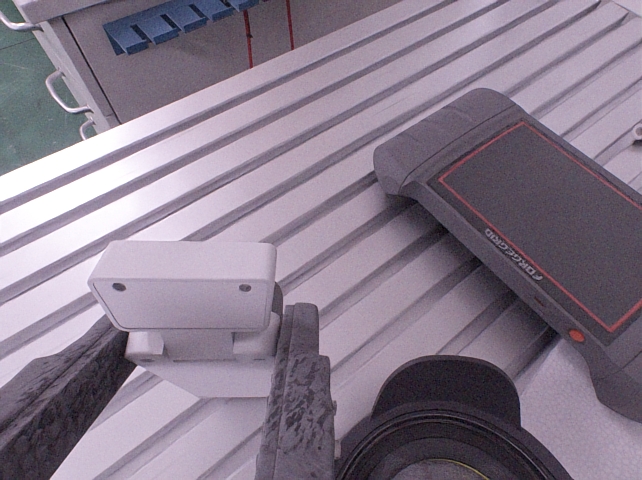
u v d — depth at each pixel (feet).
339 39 1.247
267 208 0.932
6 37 4.991
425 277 0.874
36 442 0.264
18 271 0.819
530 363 0.820
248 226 0.905
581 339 0.717
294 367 0.314
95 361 0.335
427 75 1.194
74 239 0.861
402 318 0.866
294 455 0.230
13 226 0.867
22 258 0.833
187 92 2.398
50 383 0.296
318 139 1.045
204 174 0.966
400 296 0.848
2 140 4.241
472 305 0.850
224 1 2.075
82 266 0.833
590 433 0.731
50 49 2.442
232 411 0.720
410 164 0.862
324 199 0.955
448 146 0.893
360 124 1.081
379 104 1.122
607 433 0.733
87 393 0.324
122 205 0.910
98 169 0.987
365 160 1.021
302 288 0.842
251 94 1.129
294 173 0.986
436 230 0.972
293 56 1.195
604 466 0.707
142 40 1.759
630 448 0.724
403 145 0.889
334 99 1.120
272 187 0.962
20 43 4.959
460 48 1.271
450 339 0.811
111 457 0.675
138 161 0.972
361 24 1.291
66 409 0.294
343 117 1.125
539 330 0.833
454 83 1.187
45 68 4.787
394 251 0.900
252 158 1.002
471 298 0.857
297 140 1.063
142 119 1.036
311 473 0.219
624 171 1.061
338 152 1.034
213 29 2.211
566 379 0.775
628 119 1.157
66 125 4.397
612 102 1.247
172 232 0.885
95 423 0.732
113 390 0.365
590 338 0.696
